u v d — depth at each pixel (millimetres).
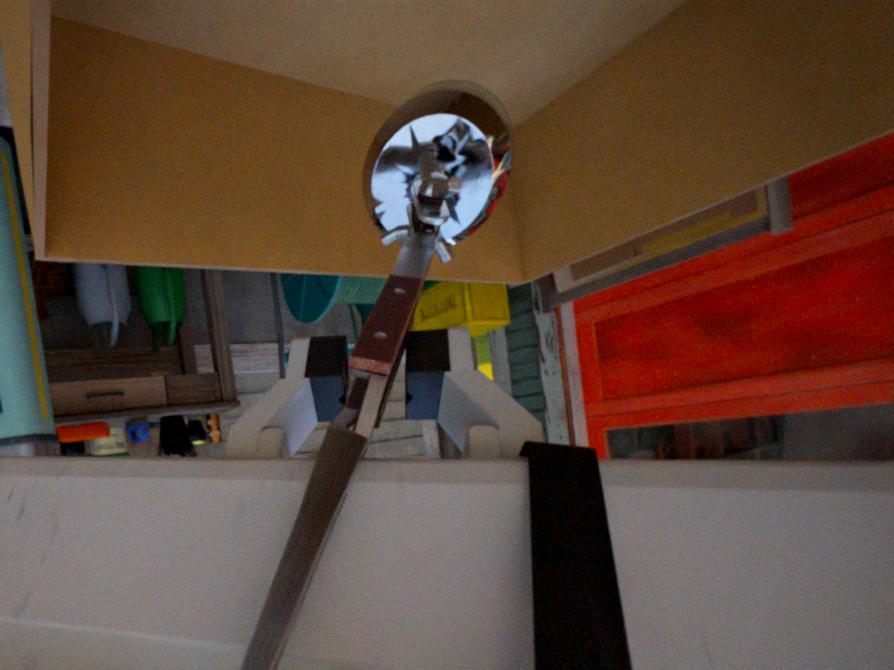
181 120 246
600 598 61
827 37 220
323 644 71
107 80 230
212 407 1685
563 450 79
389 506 81
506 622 67
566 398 2320
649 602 64
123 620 81
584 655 56
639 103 286
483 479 80
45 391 1018
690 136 268
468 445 93
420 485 81
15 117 185
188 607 79
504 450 90
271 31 244
